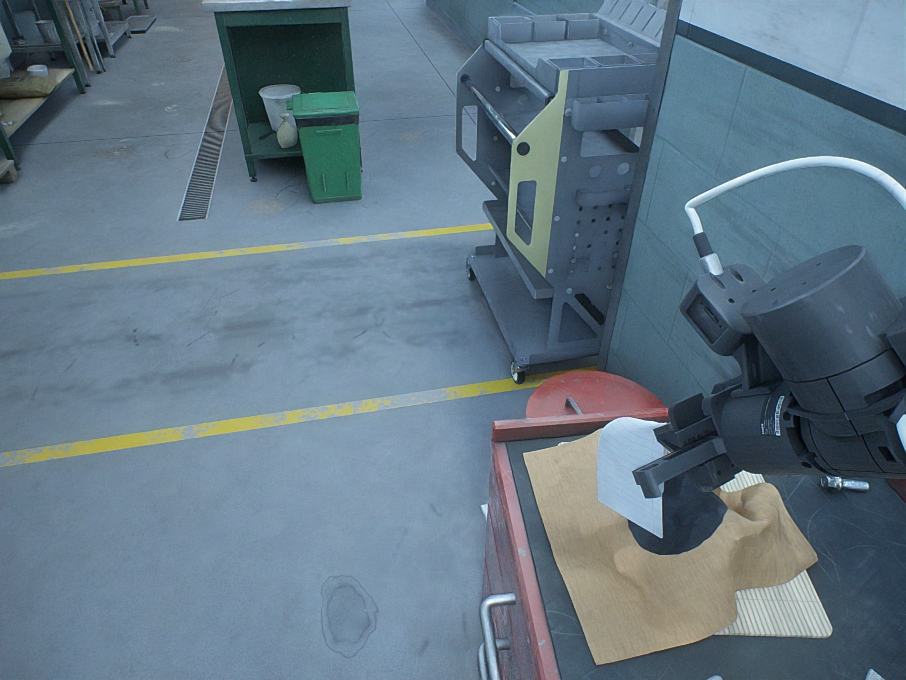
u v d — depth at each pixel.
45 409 2.008
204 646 1.404
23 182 3.418
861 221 0.944
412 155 3.743
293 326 2.368
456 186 3.388
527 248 1.761
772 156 1.113
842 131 0.957
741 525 0.576
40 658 1.382
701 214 1.350
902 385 0.292
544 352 1.985
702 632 0.558
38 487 1.758
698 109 1.311
